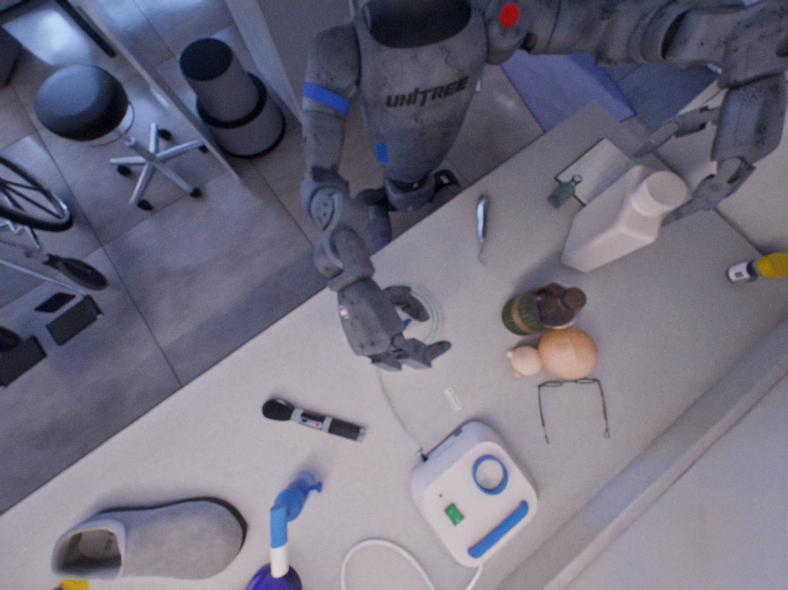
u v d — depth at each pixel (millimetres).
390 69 412
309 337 535
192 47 1299
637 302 546
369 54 401
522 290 552
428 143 556
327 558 462
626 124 1678
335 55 393
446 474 410
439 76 431
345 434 478
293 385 518
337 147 440
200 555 419
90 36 1677
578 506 475
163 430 503
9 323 1455
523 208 587
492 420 504
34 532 472
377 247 919
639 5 377
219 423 505
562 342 453
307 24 1196
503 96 1723
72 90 1142
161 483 486
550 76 1745
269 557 463
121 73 1775
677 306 543
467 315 542
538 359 476
